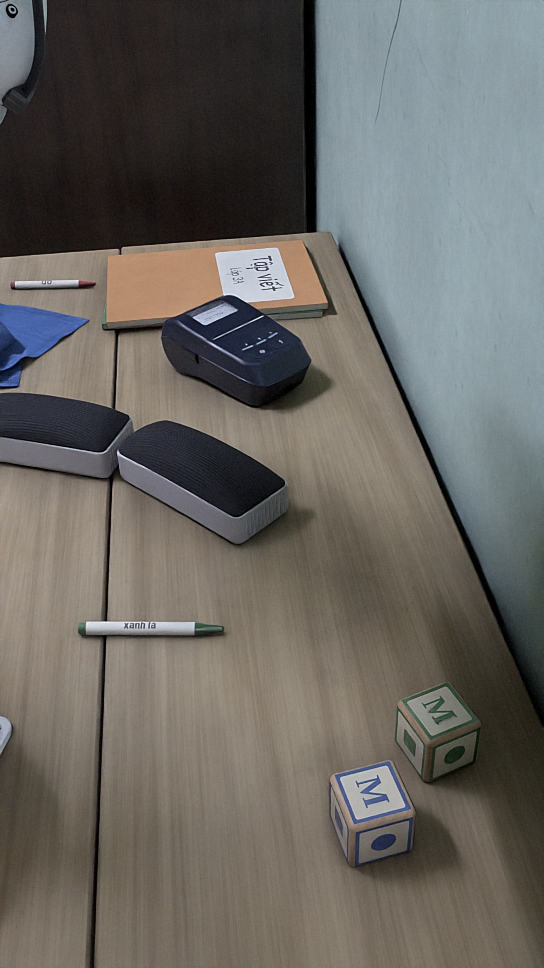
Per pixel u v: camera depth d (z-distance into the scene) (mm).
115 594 637
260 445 773
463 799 501
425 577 640
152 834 490
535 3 478
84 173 1234
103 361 897
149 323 936
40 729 549
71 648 599
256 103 1207
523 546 574
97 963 438
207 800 506
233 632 605
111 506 738
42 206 1253
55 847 487
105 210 1266
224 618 615
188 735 541
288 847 482
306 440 777
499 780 510
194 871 473
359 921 449
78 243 1288
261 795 507
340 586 636
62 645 602
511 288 553
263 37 1162
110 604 629
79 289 1027
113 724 549
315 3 1153
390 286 880
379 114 858
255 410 817
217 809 501
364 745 531
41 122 1191
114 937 447
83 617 621
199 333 825
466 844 480
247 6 1140
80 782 519
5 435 745
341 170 1082
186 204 1273
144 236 1293
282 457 759
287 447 770
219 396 837
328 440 776
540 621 557
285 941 443
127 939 446
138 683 573
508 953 435
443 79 649
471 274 627
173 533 686
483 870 468
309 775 516
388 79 810
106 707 559
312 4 1177
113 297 974
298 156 1252
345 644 593
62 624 617
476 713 546
